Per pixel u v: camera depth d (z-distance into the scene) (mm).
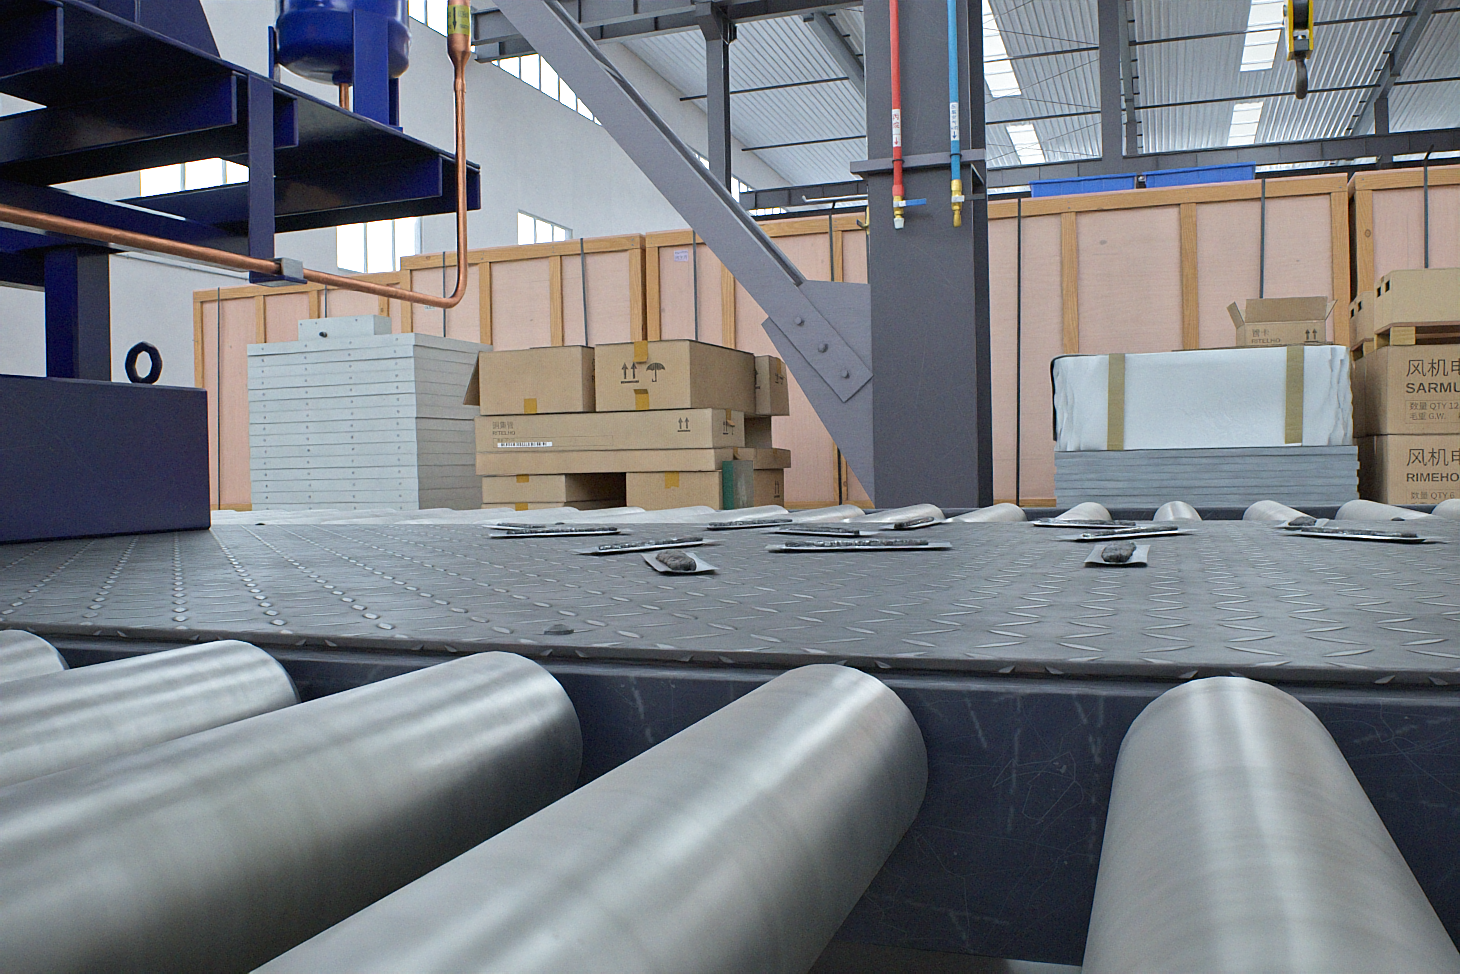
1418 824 326
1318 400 3440
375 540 1096
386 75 1052
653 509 3869
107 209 1045
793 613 499
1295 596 515
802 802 253
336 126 989
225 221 1168
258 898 248
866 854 278
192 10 878
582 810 211
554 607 538
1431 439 3324
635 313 5661
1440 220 4541
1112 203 4930
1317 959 139
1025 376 5089
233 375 7177
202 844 239
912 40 3898
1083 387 3667
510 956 156
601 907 177
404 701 327
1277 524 1047
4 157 920
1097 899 213
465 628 472
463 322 5997
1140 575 624
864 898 380
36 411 1167
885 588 590
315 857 266
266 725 287
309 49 1041
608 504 4291
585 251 5737
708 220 4150
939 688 370
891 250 3941
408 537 1136
